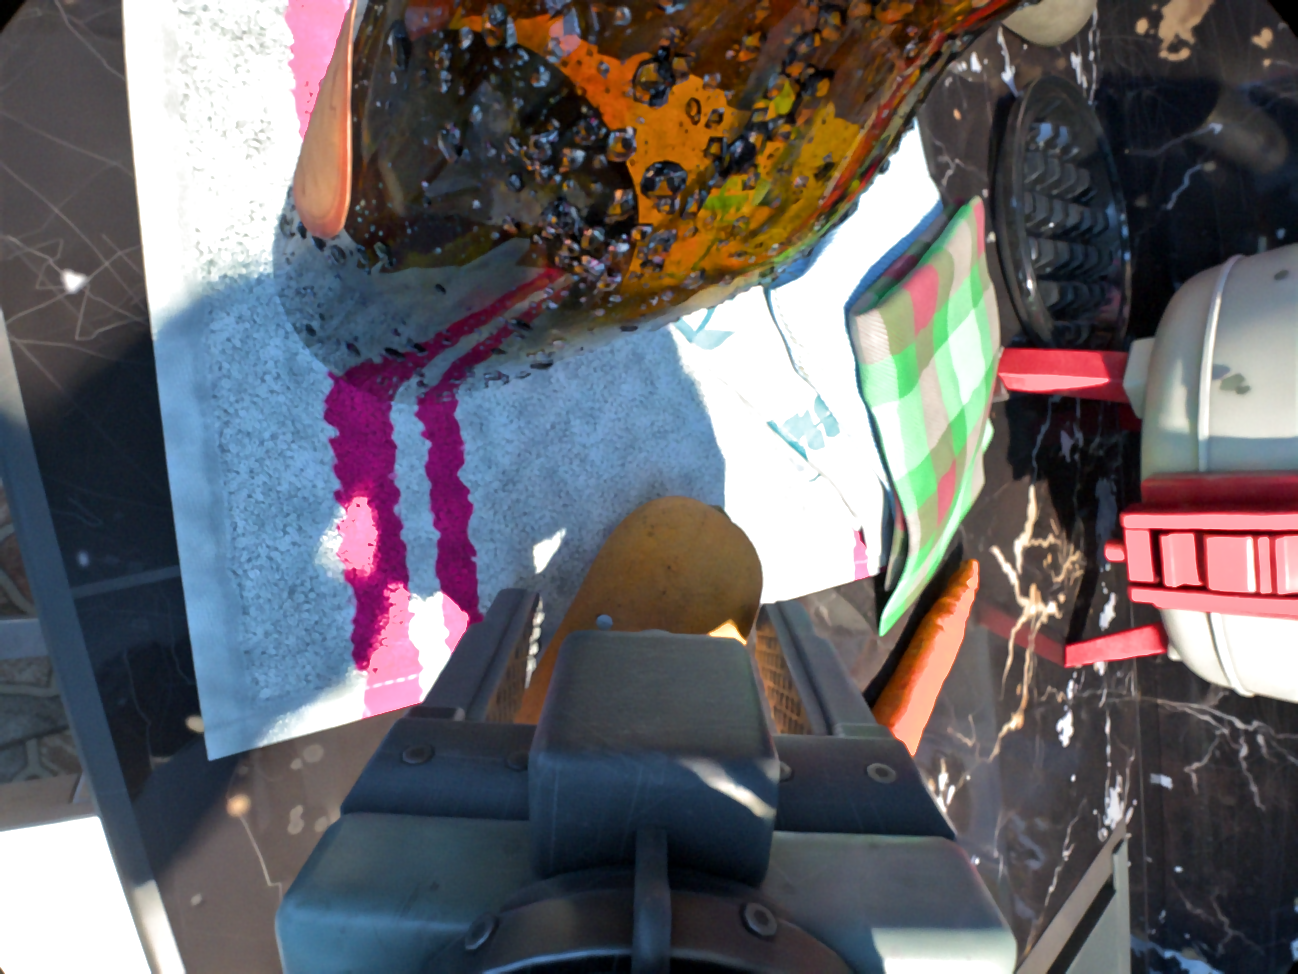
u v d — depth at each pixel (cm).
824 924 6.3
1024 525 37.3
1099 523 44.8
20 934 19.1
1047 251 36.8
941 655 27.8
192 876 13.2
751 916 5.7
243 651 13.5
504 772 8.4
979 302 26.1
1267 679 29.0
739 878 6.5
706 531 16.0
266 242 13.8
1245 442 25.8
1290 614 24.6
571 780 6.2
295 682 14.1
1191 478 26.3
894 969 6.2
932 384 23.1
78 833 20.3
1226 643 28.8
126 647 12.6
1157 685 52.8
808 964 5.5
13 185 11.5
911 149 23.7
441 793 8.0
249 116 13.6
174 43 12.8
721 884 6.3
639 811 6.2
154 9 12.5
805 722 11.4
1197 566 25.5
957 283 23.4
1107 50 46.9
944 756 31.6
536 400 17.8
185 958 13.1
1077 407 42.5
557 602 18.1
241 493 13.5
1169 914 55.1
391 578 15.4
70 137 12.1
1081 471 42.8
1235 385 26.3
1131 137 47.0
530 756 6.4
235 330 13.5
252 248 13.7
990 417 34.8
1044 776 39.0
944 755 31.6
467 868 6.8
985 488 34.3
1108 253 42.6
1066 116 39.5
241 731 13.5
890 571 26.1
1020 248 33.5
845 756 9.0
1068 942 42.4
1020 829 36.9
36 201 11.8
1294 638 26.3
